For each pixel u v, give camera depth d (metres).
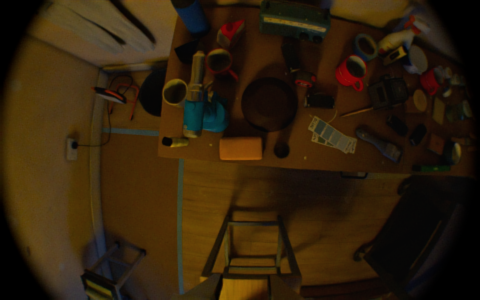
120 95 1.300
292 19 0.540
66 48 0.938
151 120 1.493
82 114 1.290
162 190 1.491
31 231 0.757
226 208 1.456
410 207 1.153
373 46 0.613
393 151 0.621
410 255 1.146
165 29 0.896
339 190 1.391
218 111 0.564
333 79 0.654
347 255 1.385
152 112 1.287
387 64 0.614
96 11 0.537
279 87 0.619
